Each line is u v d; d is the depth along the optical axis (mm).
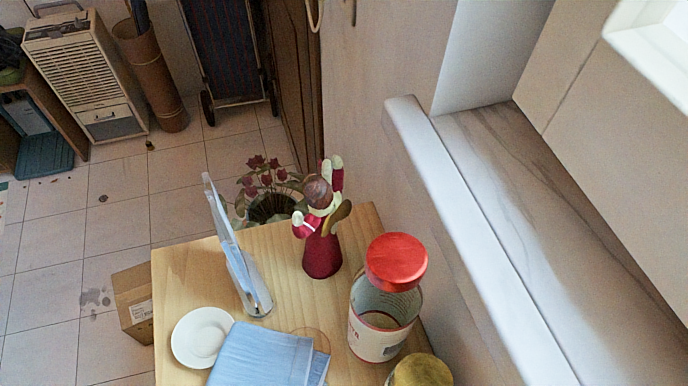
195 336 500
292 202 857
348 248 557
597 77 229
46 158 1862
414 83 357
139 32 1549
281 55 1269
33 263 1590
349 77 569
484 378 358
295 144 1515
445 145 327
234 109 1980
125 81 1719
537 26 290
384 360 436
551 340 241
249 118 1941
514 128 330
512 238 278
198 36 1581
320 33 687
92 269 1560
